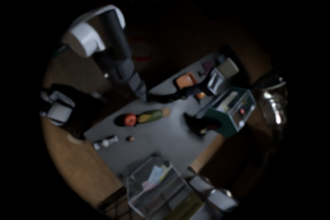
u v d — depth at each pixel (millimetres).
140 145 572
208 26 2203
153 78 1614
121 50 214
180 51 1845
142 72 1572
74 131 995
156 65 1660
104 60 230
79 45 175
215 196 598
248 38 2741
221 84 824
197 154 674
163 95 654
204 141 703
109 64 240
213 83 340
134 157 554
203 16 2211
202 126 694
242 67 958
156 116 561
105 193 1195
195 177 806
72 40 172
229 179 1826
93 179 1180
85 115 1099
